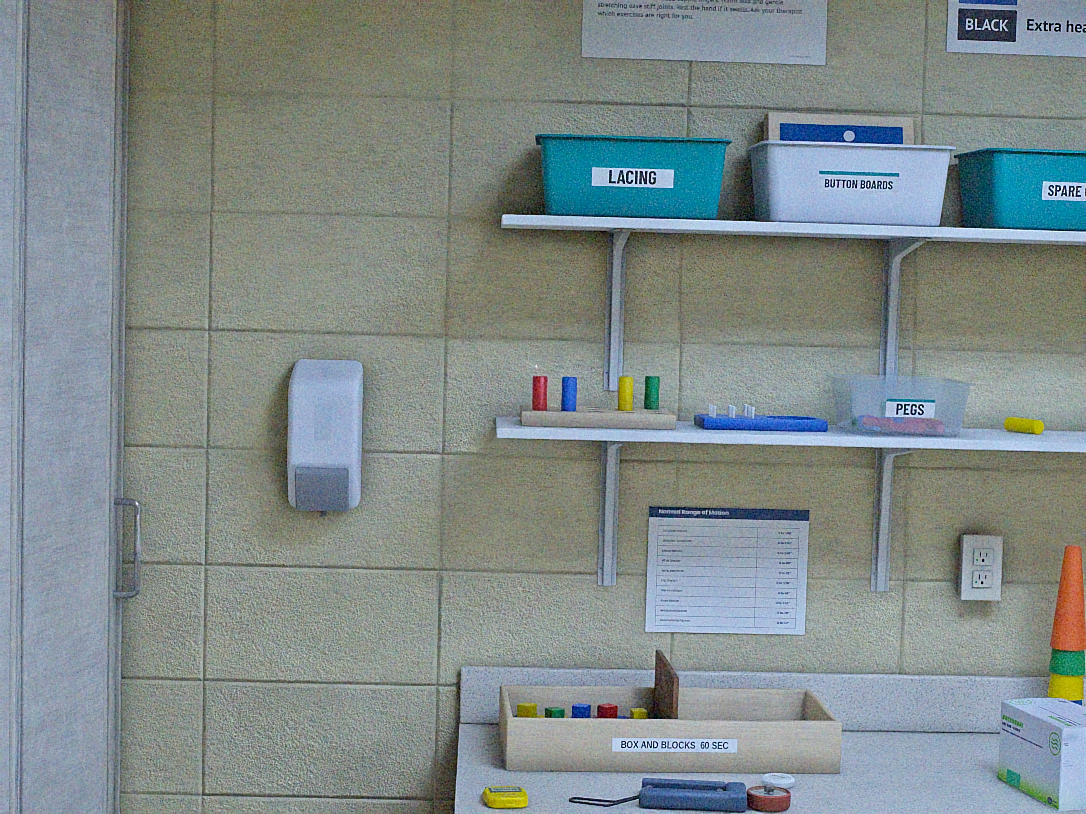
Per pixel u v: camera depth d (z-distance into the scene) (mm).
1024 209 3131
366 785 3403
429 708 3397
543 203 3344
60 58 2757
